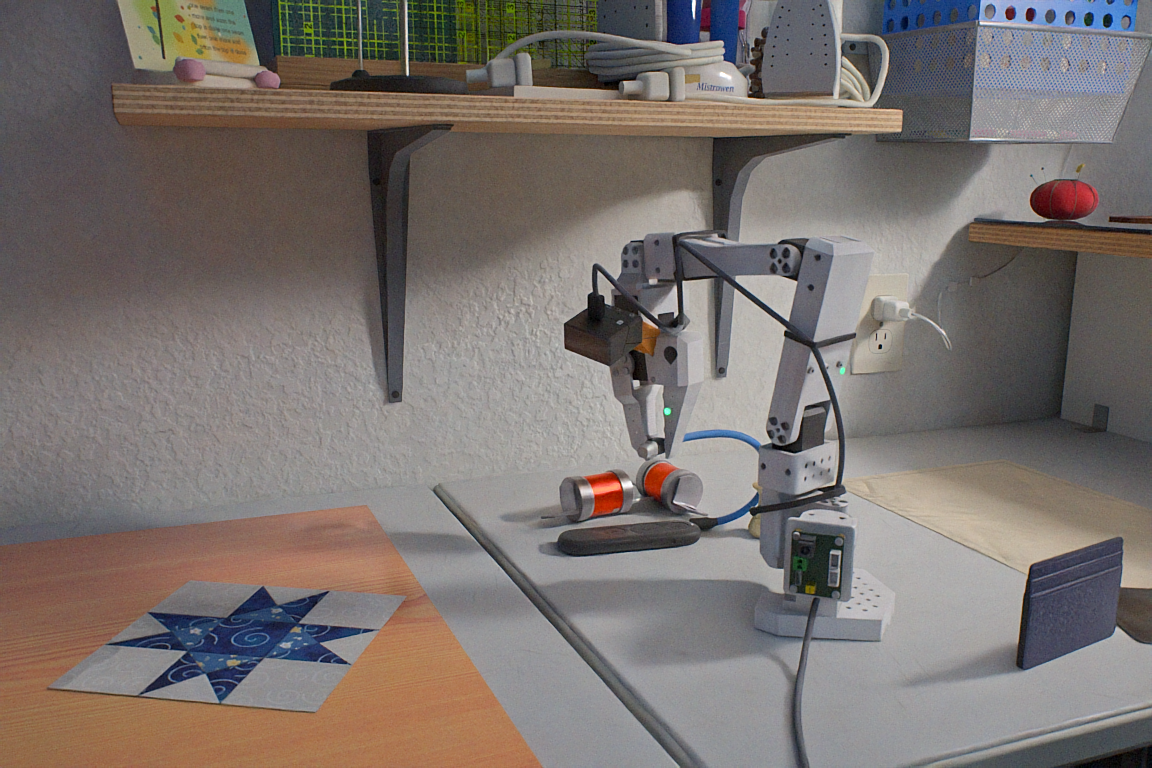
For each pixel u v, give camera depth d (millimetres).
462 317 1023
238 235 931
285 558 826
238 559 823
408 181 974
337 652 665
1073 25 1030
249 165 923
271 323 956
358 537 874
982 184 1230
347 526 900
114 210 890
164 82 719
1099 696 625
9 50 839
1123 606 749
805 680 641
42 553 833
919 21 1106
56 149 865
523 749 559
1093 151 1284
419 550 852
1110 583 691
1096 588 682
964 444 1193
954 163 1209
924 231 1211
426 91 757
